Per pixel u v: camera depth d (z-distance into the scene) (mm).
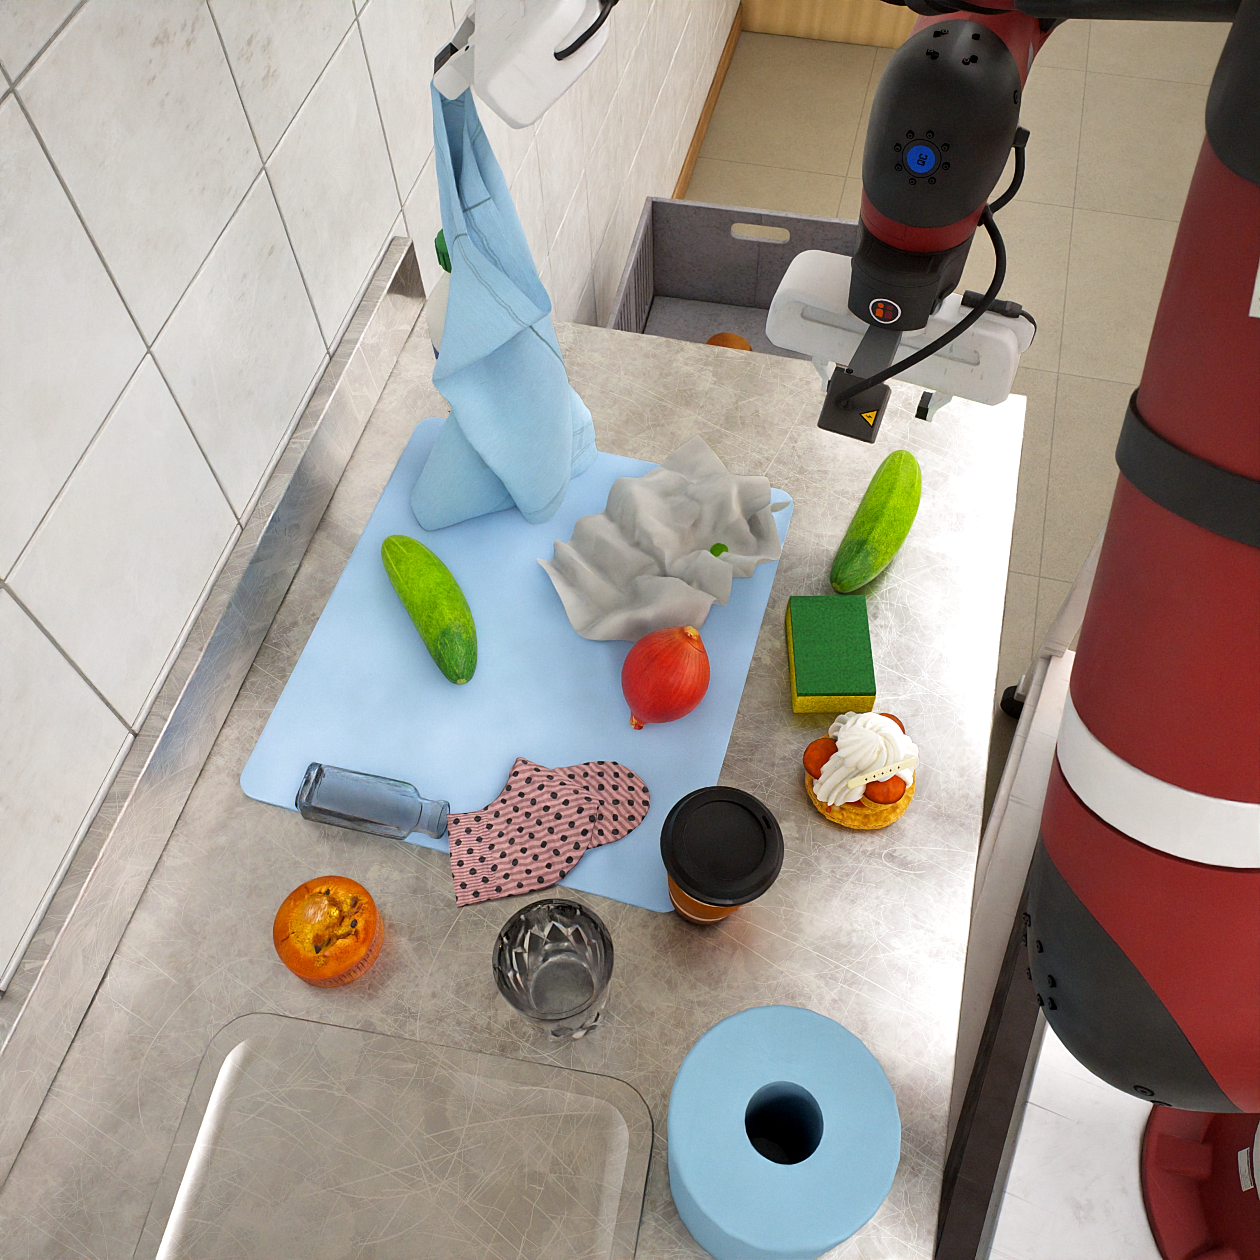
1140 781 419
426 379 1185
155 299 817
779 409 1149
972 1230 1291
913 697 982
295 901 863
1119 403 2308
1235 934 437
